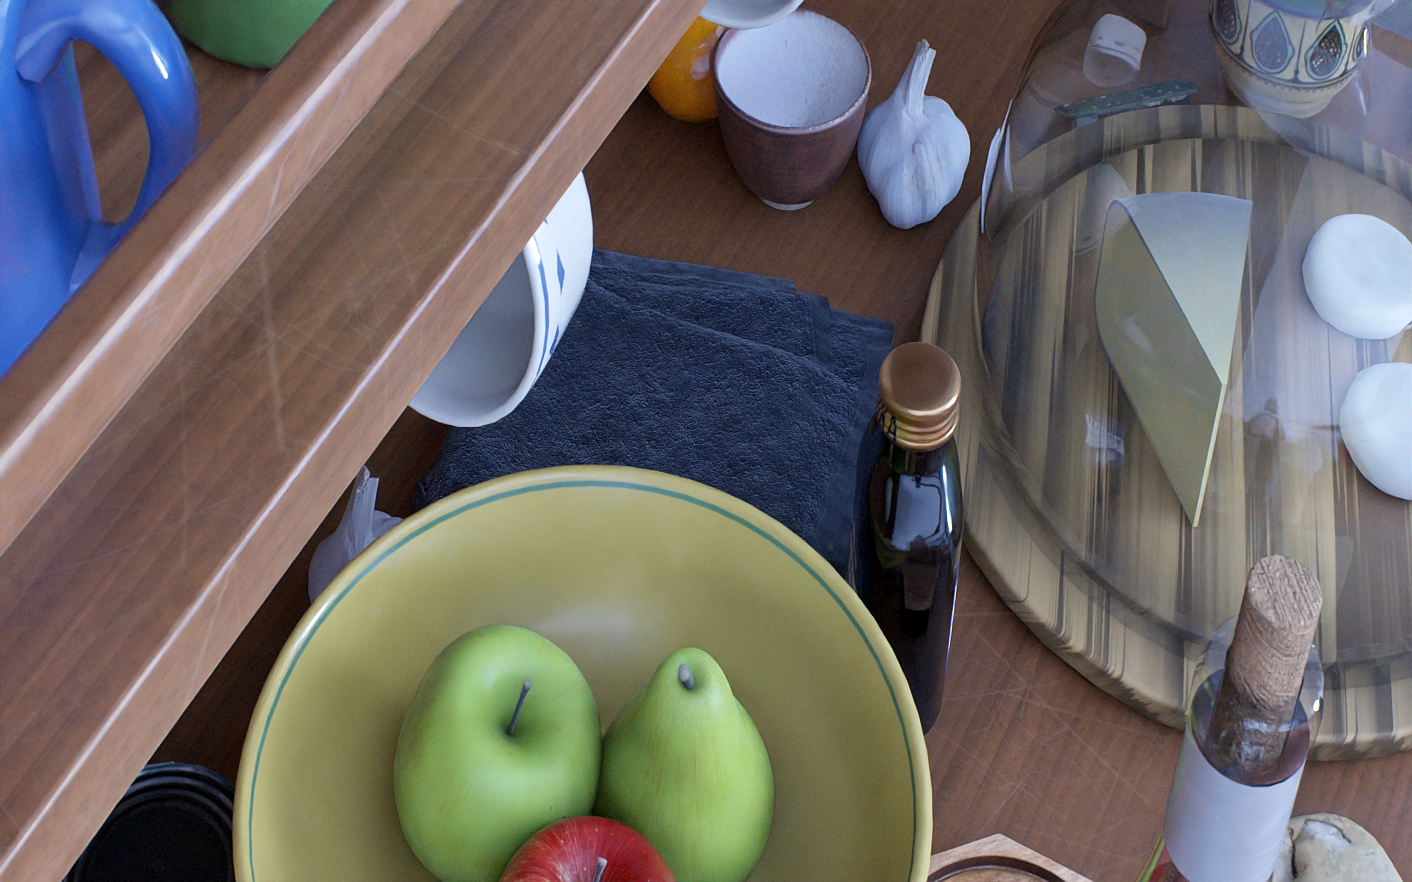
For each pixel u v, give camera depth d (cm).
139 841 80.5
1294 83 107.0
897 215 102.6
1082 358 96.4
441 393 69.8
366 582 80.2
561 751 74.8
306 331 48.6
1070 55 112.7
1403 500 91.6
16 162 42.8
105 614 43.8
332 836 78.4
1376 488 92.0
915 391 78.7
